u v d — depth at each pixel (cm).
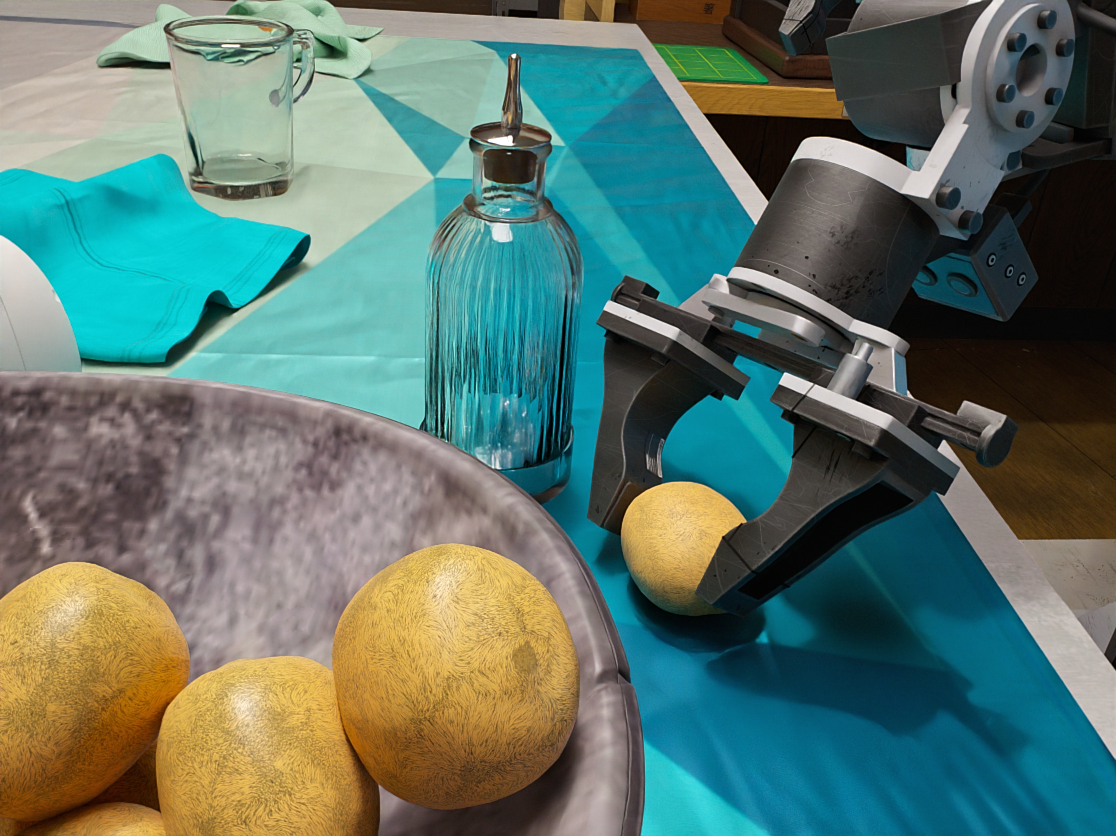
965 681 35.0
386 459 28.3
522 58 113.3
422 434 28.2
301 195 71.4
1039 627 37.7
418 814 22.2
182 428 30.0
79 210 58.5
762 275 34.1
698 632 36.2
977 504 44.3
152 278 56.7
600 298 59.9
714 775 30.8
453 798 18.4
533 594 18.9
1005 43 32.1
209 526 29.4
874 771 31.4
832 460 31.4
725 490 43.8
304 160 78.0
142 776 22.4
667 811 29.6
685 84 149.8
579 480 43.8
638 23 188.2
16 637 18.7
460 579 18.4
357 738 19.0
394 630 18.1
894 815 30.0
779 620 37.0
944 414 30.4
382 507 27.9
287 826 18.2
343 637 19.5
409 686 17.6
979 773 31.6
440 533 26.8
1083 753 32.6
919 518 43.0
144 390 30.1
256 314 55.2
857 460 30.8
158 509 29.7
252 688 19.3
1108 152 37.3
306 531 28.6
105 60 97.6
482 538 25.9
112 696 19.1
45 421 30.0
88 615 19.1
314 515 28.7
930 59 32.7
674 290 61.6
